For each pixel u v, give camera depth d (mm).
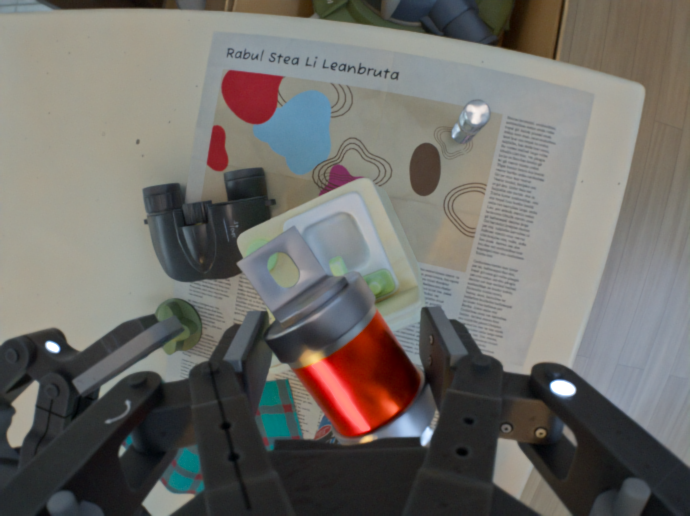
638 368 852
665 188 785
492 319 293
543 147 268
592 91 256
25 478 64
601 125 258
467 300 294
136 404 88
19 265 370
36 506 58
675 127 760
